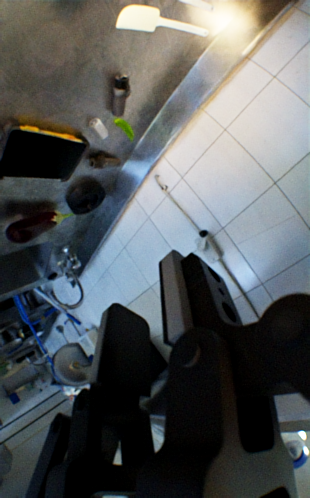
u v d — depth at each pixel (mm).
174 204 659
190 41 364
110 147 584
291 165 426
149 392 66
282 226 484
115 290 1021
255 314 581
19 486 2065
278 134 420
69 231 861
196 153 575
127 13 241
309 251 453
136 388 63
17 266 1018
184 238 688
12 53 207
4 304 3020
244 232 556
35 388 3400
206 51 409
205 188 592
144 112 529
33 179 491
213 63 413
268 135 436
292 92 361
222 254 612
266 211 501
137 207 779
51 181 547
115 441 54
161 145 594
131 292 944
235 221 564
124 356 70
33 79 271
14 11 149
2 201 470
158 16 269
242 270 589
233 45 365
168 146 590
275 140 430
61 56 263
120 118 501
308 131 373
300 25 276
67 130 431
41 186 535
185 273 65
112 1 212
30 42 209
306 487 585
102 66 330
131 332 82
